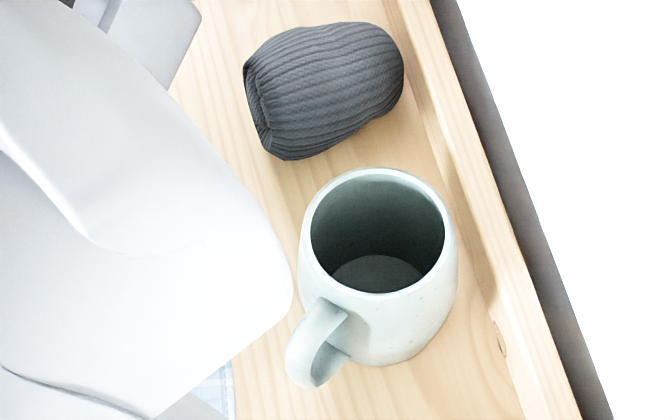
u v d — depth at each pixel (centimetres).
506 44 72.0
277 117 79.1
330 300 70.9
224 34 88.4
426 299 70.9
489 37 72.3
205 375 29.7
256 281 28.7
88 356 27.1
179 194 27.5
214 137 85.0
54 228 27.1
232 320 28.8
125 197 27.3
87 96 27.8
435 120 80.6
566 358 80.4
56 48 28.1
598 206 66.9
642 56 55.9
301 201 82.8
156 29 64.1
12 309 26.6
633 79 57.7
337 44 80.9
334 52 80.5
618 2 57.2
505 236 75.9
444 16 90.3
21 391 26.5
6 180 27.8
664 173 56.7
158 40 64.7
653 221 59.5
